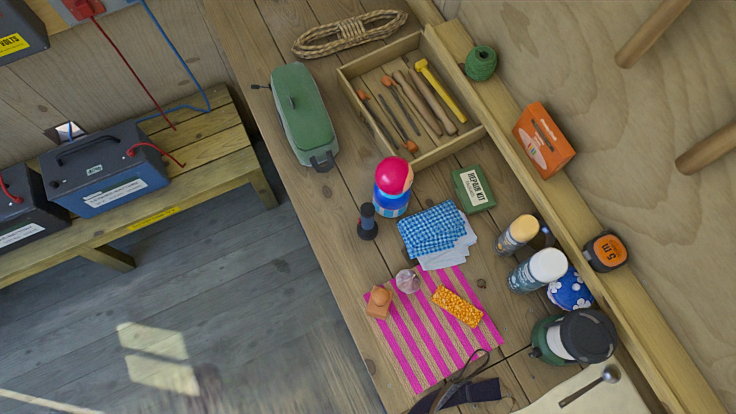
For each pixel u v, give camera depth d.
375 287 0.944
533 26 0.854
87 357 1.822
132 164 1.417
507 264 1.048
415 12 1.294
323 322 1.874
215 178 1.627
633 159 0.758
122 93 1.591
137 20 1.364
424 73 1.207
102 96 1.561
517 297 1.021
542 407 0.939
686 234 0.717
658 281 0.824
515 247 0.972
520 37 0.906
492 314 1.008
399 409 0.939
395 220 1.085
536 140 0.911
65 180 1.397
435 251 1.041
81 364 1.812
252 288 1.923
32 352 1.827
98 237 1.560
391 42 1.271
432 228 1.048
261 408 1.757
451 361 0.968
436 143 1.148
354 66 1.170
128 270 1.930
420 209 1.095
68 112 1.553
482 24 1.014
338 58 1.262
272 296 1.911
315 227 1.079
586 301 0.950
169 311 1.888
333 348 1.837
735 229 0.629
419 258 1.044
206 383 1.788
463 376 0.962
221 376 1.798
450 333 0.988
